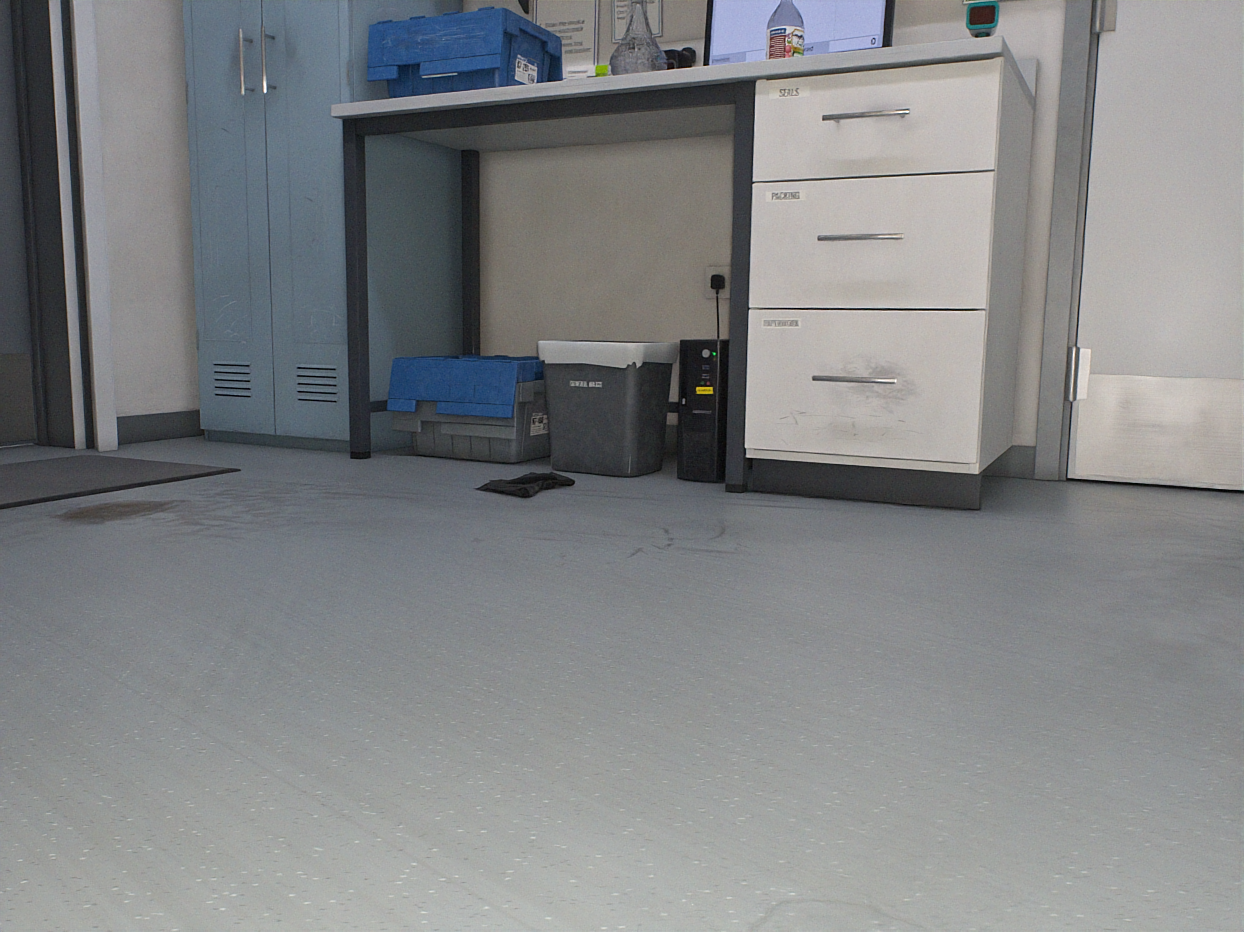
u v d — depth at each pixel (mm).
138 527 1850
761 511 2088
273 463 2685
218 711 992
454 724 967
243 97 2905
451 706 1012
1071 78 2434
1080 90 2428
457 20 2573
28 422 2951
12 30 2824
